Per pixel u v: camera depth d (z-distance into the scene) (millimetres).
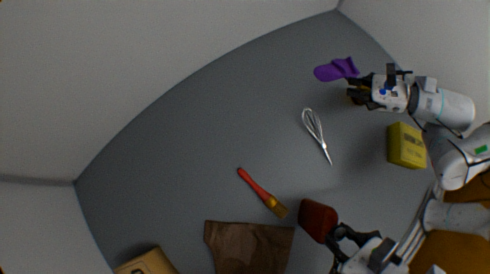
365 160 477
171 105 524
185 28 372
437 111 199
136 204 428
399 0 369
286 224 425
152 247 389
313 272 375
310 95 538
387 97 288
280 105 526
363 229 410
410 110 275
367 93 328
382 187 448
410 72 218
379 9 500
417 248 336
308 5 581
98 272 274
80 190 421
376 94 307
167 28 333
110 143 483
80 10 129
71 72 204
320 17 679
